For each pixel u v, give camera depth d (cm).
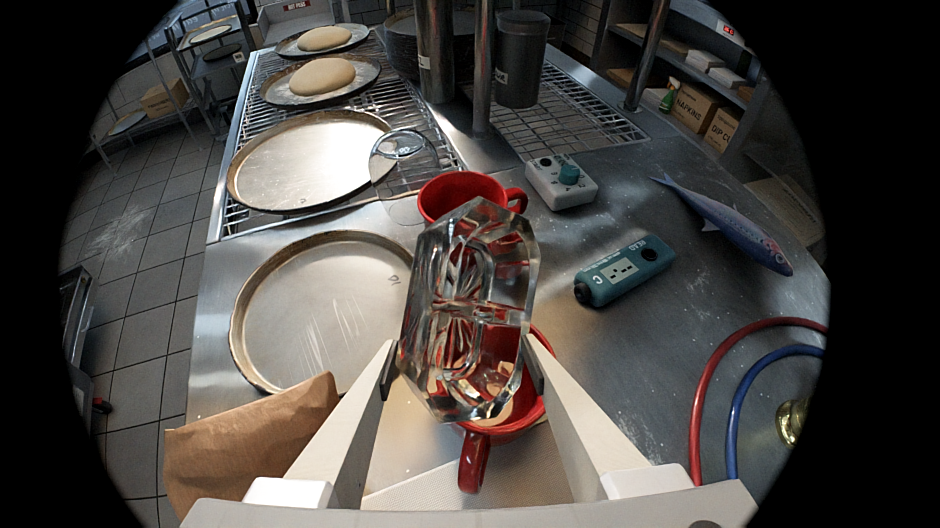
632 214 46.0
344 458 7.9
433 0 51.9
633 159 53.8
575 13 272.3
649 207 46.8
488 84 51.6
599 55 236.8
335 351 35.2
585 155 54.7
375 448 29.7
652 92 210.9
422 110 70.8
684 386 31.5
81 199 216.2
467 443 22.4
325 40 90.8
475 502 26.6
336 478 7.3
